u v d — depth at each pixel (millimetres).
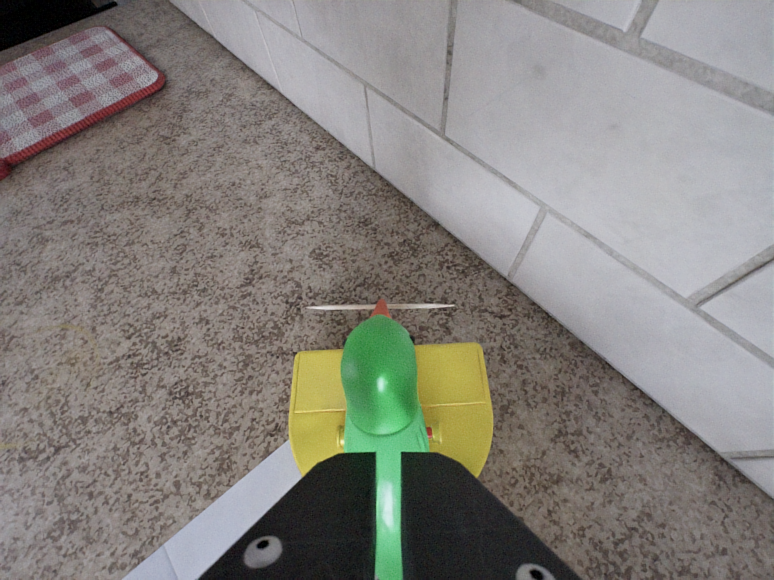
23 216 303
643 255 149
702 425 184
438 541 61
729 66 94
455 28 152
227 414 215
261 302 250
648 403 205
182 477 200
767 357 136
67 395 226
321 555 58
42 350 242
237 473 200
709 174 113
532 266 213
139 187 311
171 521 190
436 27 160
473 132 182
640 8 102
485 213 217
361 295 248
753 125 97
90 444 211
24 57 411
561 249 185
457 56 161
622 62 112
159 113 360
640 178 130
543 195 172
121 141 342
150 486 199
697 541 174
